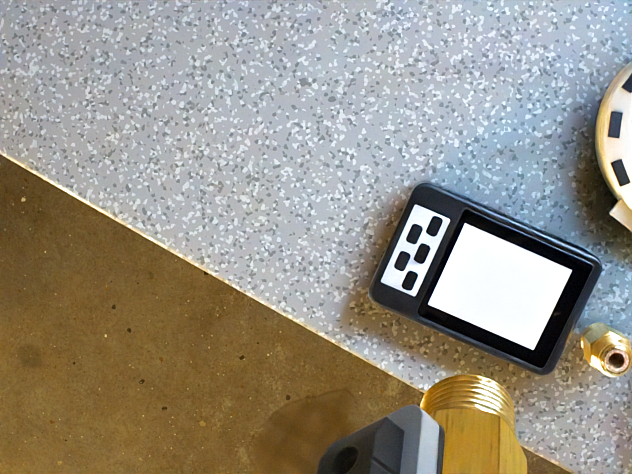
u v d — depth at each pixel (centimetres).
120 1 49.9
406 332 50.6
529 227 46.5
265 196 50.5
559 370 49.8
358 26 48.5
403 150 49.2
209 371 147.1
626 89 44.2
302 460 147.2
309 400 145.7
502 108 48.2
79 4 50.3
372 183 49.7
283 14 48.9
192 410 148.4
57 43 50.7
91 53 50.6
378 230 50.0
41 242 147.6
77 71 50.8
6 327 150.6
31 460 153.6
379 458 14.4
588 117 47.7
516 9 47.4
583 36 47.1
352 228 50.1
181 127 50.5
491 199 49.0
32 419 152.5
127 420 150.2
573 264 46.4
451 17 47.9
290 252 50.8
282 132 49.9
